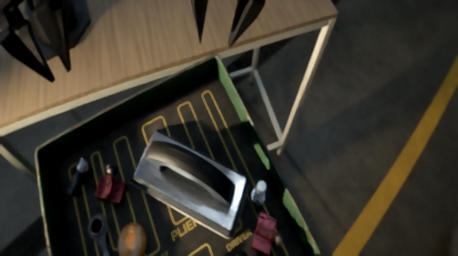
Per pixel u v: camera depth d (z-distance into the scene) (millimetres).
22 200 1344
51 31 290
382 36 1978
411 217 1402
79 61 674
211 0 786
